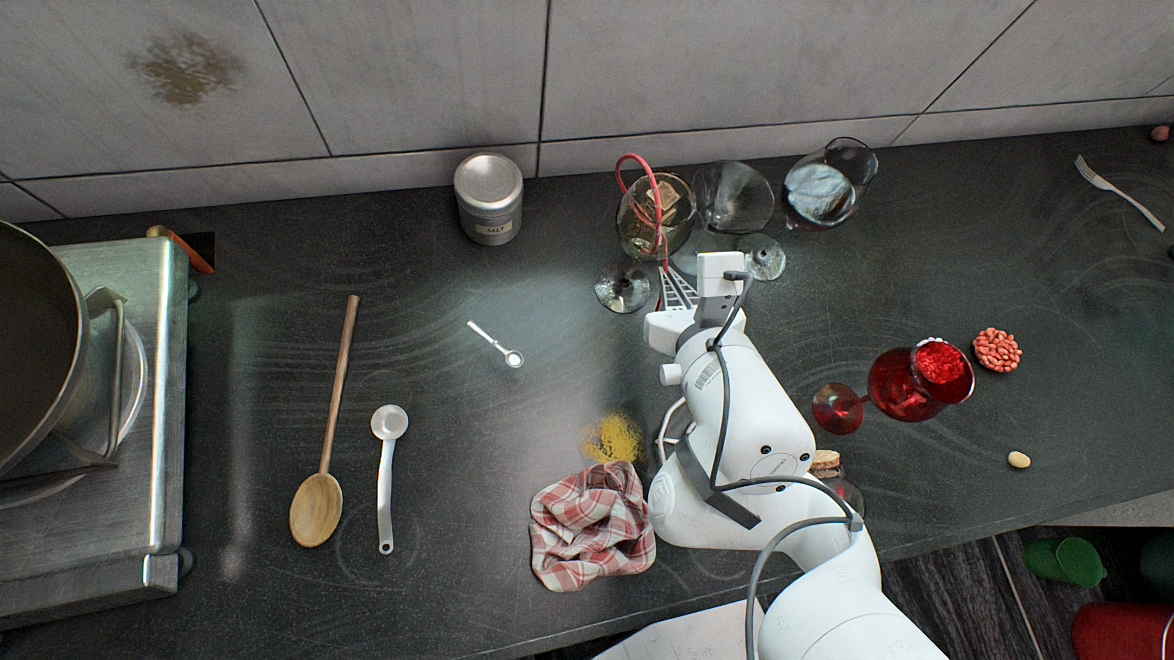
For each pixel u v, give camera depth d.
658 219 0.553
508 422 0.672
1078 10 0.680
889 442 0.735
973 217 0.884
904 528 0.699
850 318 0.789
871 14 0.618
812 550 0.420
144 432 0.526
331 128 0.620
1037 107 0.879
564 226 0.772
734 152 0.829
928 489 0.721
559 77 0.615
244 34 0.492
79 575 0.481
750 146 0.822
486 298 0.720
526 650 0.594
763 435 0.370
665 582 0.637
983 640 1.474
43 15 0.442
